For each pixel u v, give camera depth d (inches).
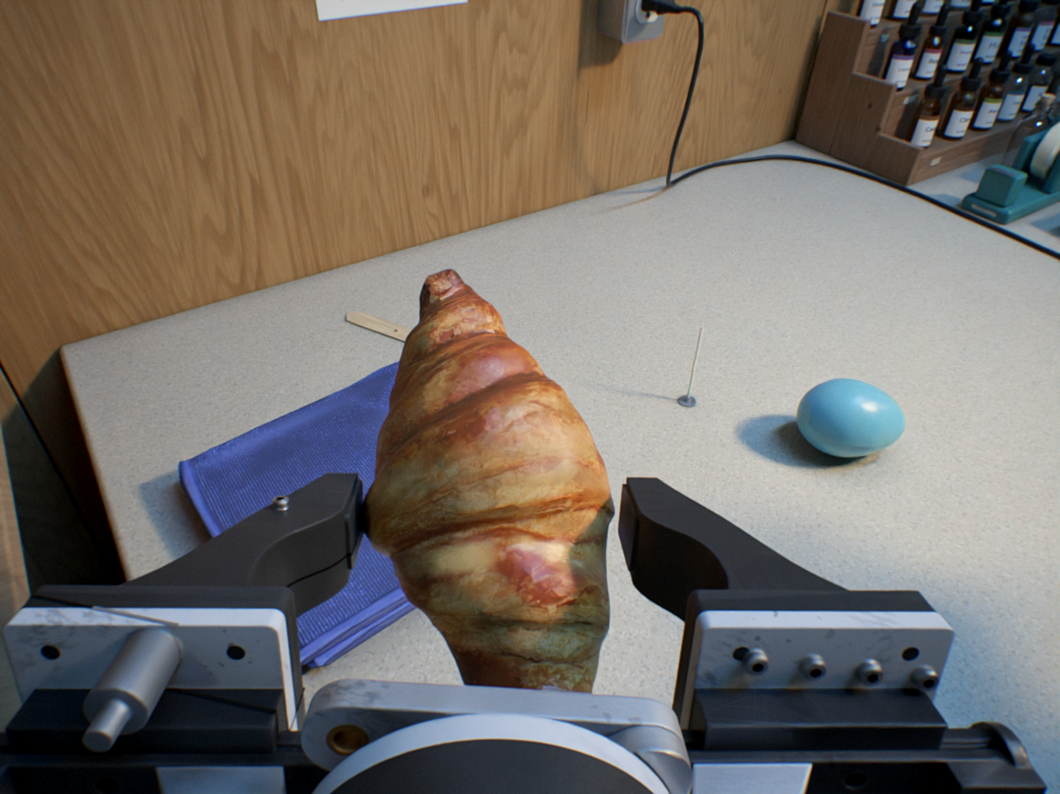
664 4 28.82
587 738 3.79
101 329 26.61
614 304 28.66
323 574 6.75
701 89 36.80
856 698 4.90
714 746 4.71
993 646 17.37
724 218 34.63
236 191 26.65
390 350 26.07
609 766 3.71
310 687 16.29
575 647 6.94
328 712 3.98
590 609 6.99
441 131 29.97
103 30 21.91
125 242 25.47
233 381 24.57
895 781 4.79
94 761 4.49
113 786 4.61
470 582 6.86
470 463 6.85
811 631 4.79
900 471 21.83
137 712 4.19
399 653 16.96
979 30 42.56
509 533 6.95
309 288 29.19
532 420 7.08
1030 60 42.80
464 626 6.97
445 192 31.65
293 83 25.75
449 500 6.86
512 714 3.78
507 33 29.27
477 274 30.25
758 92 39.24
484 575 6.84
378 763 3.66
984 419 23.72
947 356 26.37
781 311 28.48
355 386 22.69
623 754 3.86
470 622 6.91
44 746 4.50
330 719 4.00
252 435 21.03
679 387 24.73
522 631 6.81
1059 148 35.12
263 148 26.37
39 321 25.28
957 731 4.95
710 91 37.23
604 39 31.99
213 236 27.07
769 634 4.78
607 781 3.61
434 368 7.70
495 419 7.01
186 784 4.39
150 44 22.76
